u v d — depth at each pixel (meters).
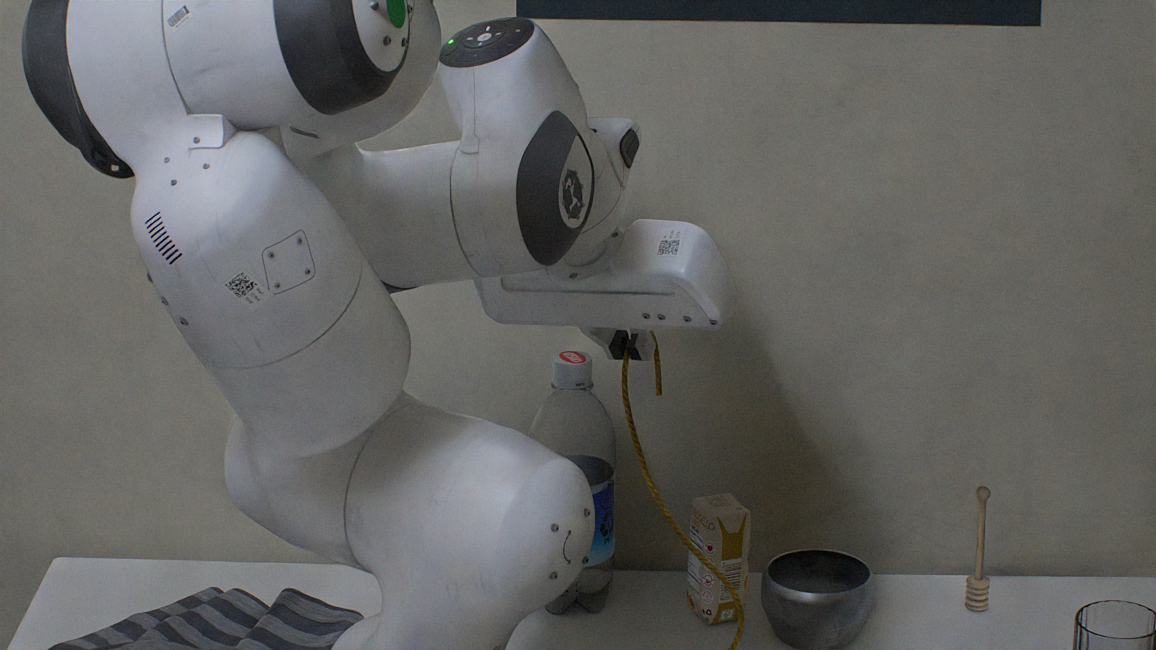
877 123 2.093
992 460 2.192
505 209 1.706
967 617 2.141
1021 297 2.139
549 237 1.721
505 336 2.175
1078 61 2.065
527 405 2.196
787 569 2.136
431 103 2.106
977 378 2.166
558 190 1.717
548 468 1.499
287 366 1.406
